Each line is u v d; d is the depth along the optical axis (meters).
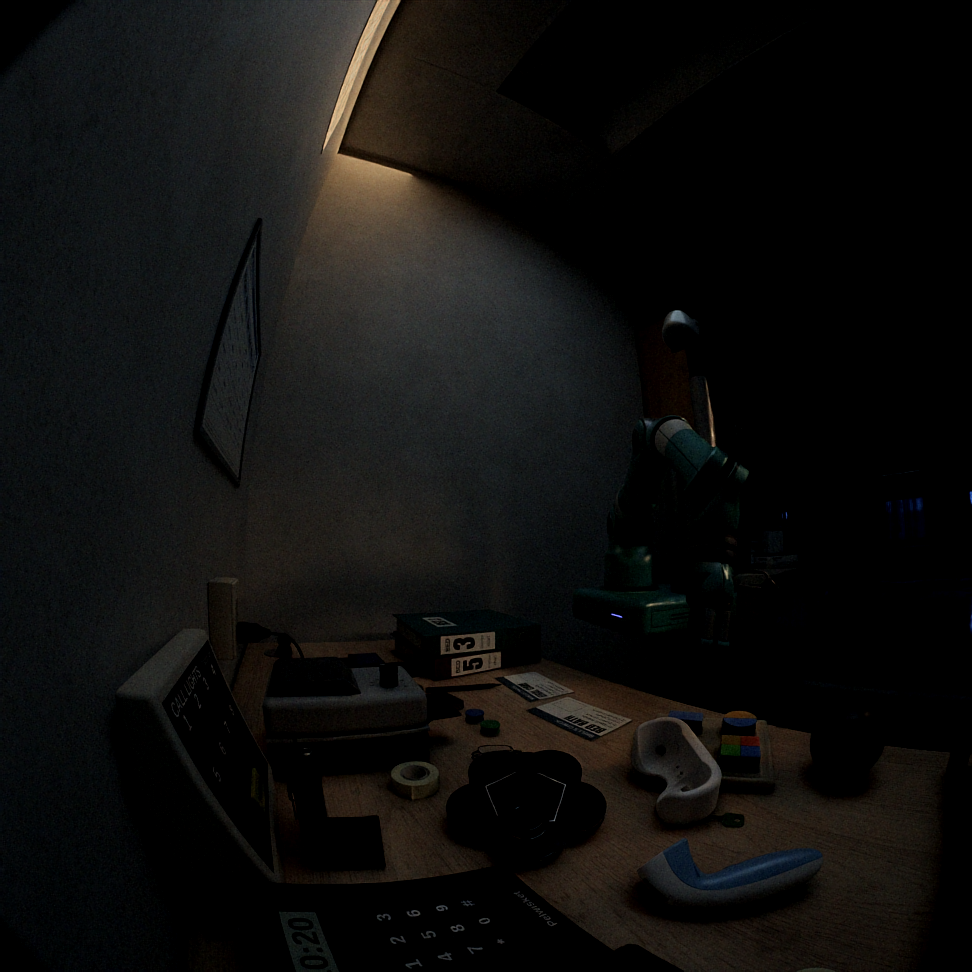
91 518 0.137
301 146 0.450
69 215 0.061
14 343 0.057
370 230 1.201
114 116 0.052
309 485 1.045
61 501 0.106
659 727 0.372
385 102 0.944
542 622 1.420
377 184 1.226
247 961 0.070
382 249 1.223
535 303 1.578
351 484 1.112
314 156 0.629
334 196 1.128
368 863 0.219
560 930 0.146
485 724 0.511
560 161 1.278
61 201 0.052
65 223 0.061
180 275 0.204
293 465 1.025
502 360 1.448
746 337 2.558
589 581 1.563
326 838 0.246
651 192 1.388
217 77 0.104
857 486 6.426
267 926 0.096
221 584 0.462
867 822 0.170
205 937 0.095
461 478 1.307
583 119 1.058
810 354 2.591
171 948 0.070
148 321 0.174
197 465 0.376
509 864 0.227
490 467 1.370
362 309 1.171
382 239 1.225
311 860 0.213
